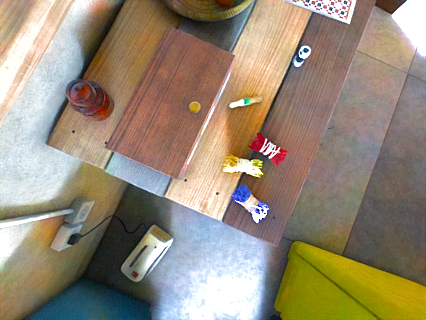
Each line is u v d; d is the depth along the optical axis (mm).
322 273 971
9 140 461
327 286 886
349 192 1376
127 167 540
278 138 572
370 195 1382
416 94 1471
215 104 534
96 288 1168
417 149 1433
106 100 514
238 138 565
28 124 488
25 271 709
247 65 586
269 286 1289
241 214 546
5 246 578
